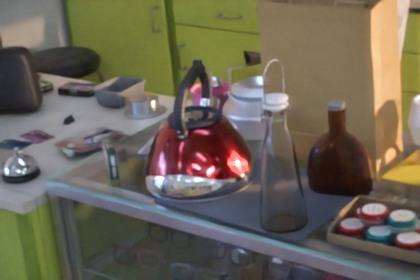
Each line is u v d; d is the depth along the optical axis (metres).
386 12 1.976
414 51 3.453
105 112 2.577
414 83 3.497
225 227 1.861
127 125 2.477
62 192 2.125
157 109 2.535
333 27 1.964
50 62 4.071
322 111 2.043
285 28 2.024
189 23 4.038
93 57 4.100
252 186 2.006
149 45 4.217
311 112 2.058
